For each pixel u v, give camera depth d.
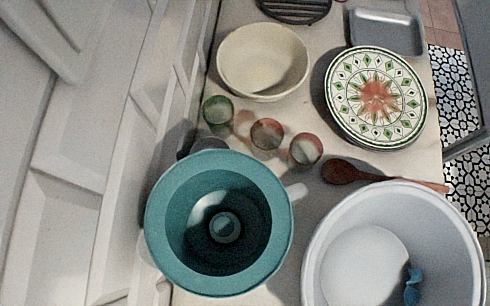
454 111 1.610
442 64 1.707
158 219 0.282
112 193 0.257
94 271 0.234
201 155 0.298
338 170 0.544
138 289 0.330
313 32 0.641
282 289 0.491
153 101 0.331
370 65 0.576
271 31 0.578
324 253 0.502
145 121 0.319
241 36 0.581
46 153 0.162
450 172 1.503
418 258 0.475
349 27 0.646
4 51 0.118
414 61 0.618
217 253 0.363
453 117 1.599
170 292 0.486
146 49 0.298
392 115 0.553
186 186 0.308
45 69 0.149
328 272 0.493
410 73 0.563
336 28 0.645
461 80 1.672
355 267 0.494
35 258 0.153
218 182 0.346
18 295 0.141
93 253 0.235
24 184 0.150
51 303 0.168
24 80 0.134
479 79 0.697
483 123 0.694
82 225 0.205
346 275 0.491
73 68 0.157
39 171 0.163
